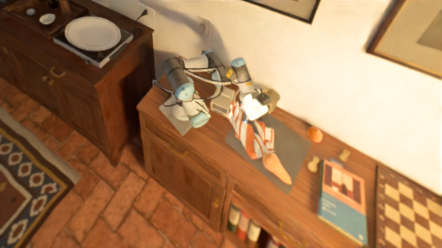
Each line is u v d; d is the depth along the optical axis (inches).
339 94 50.30
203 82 64.24
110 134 71.79
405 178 51.32
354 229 44.58
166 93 61.91
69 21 70.98
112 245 68.94
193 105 47.69
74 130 88.72
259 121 56.24
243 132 54.23
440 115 43.21
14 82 94.58
